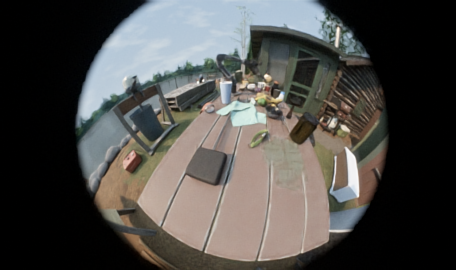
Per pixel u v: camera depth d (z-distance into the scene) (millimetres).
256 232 103
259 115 497
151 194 144
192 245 63
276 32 826
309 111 2020
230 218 139
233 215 145
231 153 301
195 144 325
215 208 159
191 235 87
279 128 416
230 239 91
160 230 251
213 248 66
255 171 246
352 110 1061
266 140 349
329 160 866
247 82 1146
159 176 201
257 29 852
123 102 453
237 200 178
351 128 1462
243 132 386
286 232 85
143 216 280
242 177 232
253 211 152
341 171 487
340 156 689
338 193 331
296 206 139
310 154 278
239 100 691
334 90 1120
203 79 2828
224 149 314
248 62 597
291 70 1456
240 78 4409
